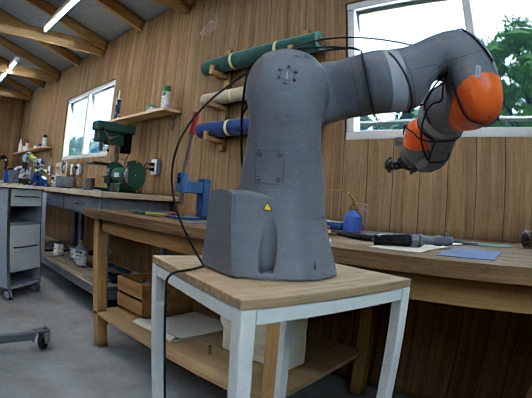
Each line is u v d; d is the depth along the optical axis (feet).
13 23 10.531
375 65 2.377
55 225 15.431
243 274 2.212
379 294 2.229
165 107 9.352
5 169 18.312
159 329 2.723
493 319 4.692
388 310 5.857
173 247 5.304
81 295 10.089
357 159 6.437
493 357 4.592
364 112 2.571
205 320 6.966
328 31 6.930
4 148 20.414
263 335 5.170
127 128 10.427
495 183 4.867
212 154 8.825
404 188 5.847
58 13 10.100
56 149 15.907
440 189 5.447
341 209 6.586
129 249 11.009
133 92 11.474
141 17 11.435
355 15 6.659
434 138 3.178
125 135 10.506
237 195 2.261
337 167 6.688
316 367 5.104
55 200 10.384
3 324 6.717
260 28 8.098
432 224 5.499
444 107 2.733
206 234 2.487
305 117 2.275
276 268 2.214
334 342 6.175
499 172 4.831
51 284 10.708
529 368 4.162
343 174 6.601
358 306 2.132
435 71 2.415
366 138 6.377
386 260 3.068
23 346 5.936
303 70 2.269
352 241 4.052
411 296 3.111
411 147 3.657
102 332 6.781
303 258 2.258
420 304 5.507
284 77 2.248
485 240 4.838
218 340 6.020
